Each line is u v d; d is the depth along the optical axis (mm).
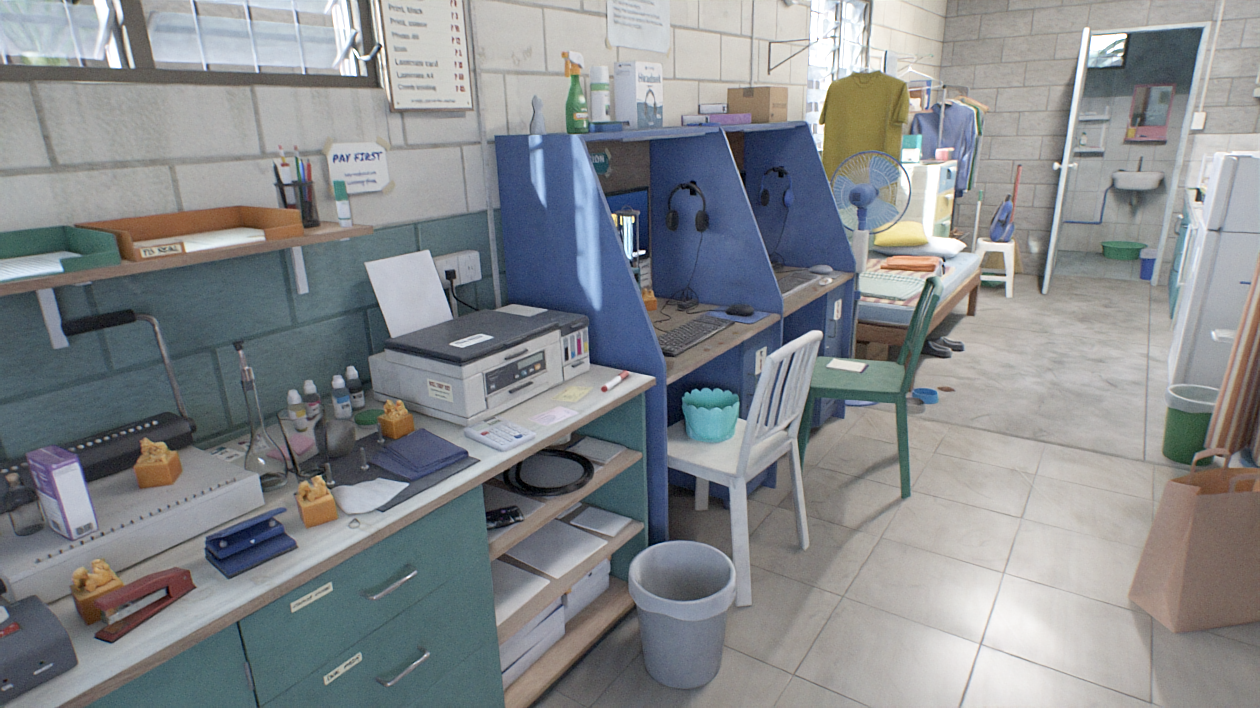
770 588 2335
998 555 2469
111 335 1443
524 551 2006
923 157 5902
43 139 1307
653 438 2146
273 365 1733
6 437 1328
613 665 2027
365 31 1814
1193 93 5523
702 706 1877
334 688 1276
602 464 2000
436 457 1510
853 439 3373
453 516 1452
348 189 1808
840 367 3014
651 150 2845
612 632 2157
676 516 2773
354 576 1273
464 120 2095
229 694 1113
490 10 2111
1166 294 5708
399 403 1651
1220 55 5382
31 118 1287
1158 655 1999
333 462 1532
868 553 2503
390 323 1866
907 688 1914
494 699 1654
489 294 2289
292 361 1772
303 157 1714
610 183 2673
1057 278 6345
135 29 1411
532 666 1912
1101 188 7217
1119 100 6944
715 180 2722
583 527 2122
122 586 1076
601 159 2604
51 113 1309
